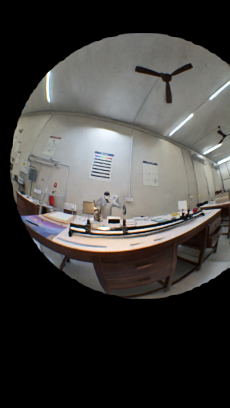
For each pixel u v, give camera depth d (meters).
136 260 0.326
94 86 1.389
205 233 0.653
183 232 0.528
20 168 0.566
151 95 1.815
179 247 1.267
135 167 2.250
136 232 0.526
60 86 0.935
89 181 1.620
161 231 0.628
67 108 1.727
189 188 2.901
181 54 0.626
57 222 0.404
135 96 1.843
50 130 1.404
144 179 2.236
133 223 0.935
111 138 2.237
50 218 0.371
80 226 0.393
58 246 0.157
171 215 1.353
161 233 0.580
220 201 1.524
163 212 2.119
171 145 3.346
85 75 1.011
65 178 1.374
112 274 0.216
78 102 1.686
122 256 0.315
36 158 1.041
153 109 2.237
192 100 1.784
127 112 2.325
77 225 0.386
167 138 3.406
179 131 3.039
